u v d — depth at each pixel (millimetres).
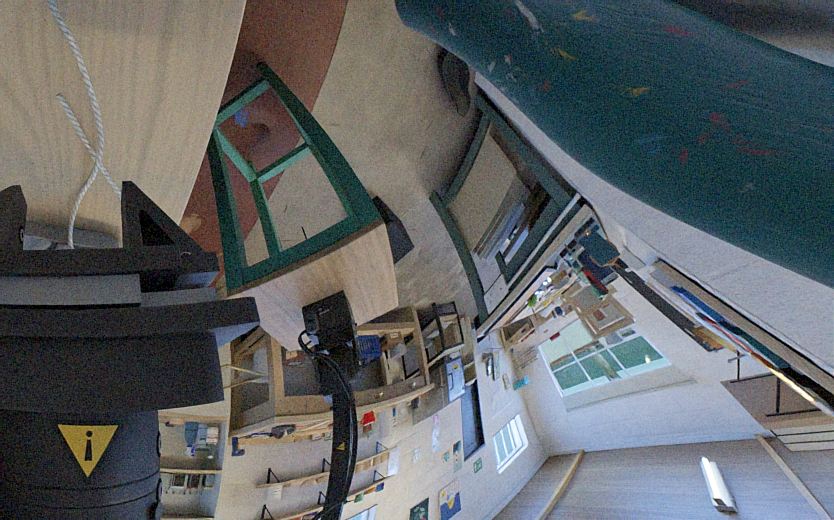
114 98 254
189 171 280
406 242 974
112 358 67
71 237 338
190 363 64
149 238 127
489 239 472
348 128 964
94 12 211
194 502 1177
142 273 79
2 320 71
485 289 998
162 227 114
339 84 878
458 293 1205
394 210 1090
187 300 78
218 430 1445
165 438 1555
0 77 266
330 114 961
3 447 58
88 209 345
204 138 255
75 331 68
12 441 59
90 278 79
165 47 215
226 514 1064
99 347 69
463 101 567
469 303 1201
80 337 68
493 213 418
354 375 311
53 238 349
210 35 200
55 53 240
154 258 79
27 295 78
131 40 219
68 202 345
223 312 67
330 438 1232
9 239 113
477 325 1144
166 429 1602
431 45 579
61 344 70
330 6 725
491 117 407
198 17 194
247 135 1135
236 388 1714
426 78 672
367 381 1560
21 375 65
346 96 893
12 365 67
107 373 64
